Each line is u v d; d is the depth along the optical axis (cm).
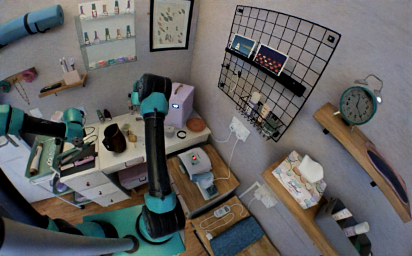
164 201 36.4
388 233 15.7
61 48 45.9
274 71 47.5
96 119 92.9
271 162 66.0
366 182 26.3
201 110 118.3
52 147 64.0
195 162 89.8
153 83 41.1
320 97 37.7
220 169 99.7
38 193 70.9
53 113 64.0
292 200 40.0
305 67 39.1
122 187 104.6
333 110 30.9
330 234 27.6
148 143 40.0
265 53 48.8
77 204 85.8
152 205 35.4
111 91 87.2
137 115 107.2
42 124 23.4
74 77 54.8
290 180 40.8
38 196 72.4
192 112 121.8
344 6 19.5
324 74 34.0
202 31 83.6
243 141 81.7
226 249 69.0
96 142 80.1
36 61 38.4
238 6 52.1
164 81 43.8
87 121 88.3
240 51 58.7
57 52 45.5
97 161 70.8
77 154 68.7
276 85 52.4
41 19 24.3
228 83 78.7
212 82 92.4
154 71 97.9
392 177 13.6
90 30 51.2
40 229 8.0
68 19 38.7
